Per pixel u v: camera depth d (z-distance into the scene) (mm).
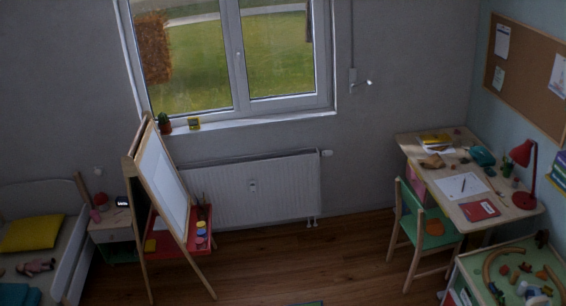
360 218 2977
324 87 2514
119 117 2349
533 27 1732
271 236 2882
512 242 1882
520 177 2108
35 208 2560
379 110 2580
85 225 2414
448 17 2265
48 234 2301
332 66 2457
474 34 2347
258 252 2746
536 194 1953
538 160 1909
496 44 2134
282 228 2951
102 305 2339
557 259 1725
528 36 1799
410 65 2425
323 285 2440
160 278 2561
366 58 2365
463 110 2668
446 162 2327
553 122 1721
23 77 2079
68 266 2055
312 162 2591
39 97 2174
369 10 2195
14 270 2105
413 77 2475
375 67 2405
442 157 2379
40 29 1943
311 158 2566
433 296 2254
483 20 2234
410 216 2354
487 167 2210
